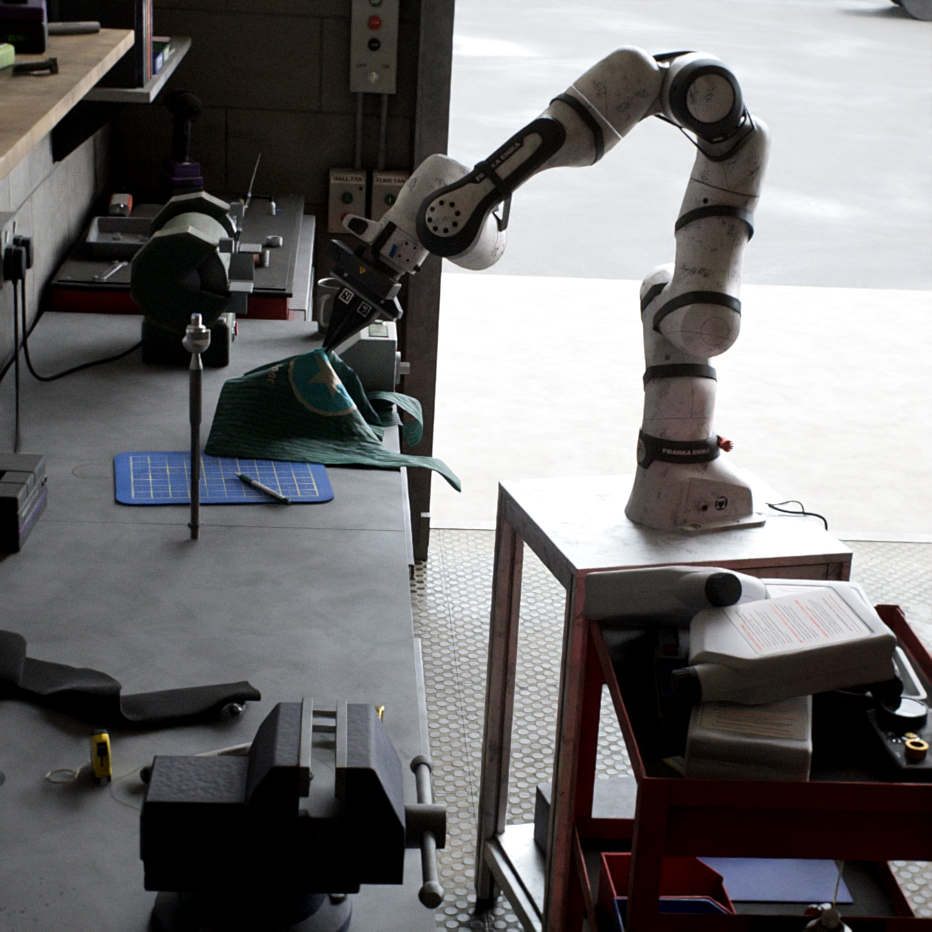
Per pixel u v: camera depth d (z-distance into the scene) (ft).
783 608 7.284
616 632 8.116
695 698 6.943
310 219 14.425
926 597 15.684
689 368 9.381
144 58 11.484
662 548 9.250
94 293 11.551
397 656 6.983
